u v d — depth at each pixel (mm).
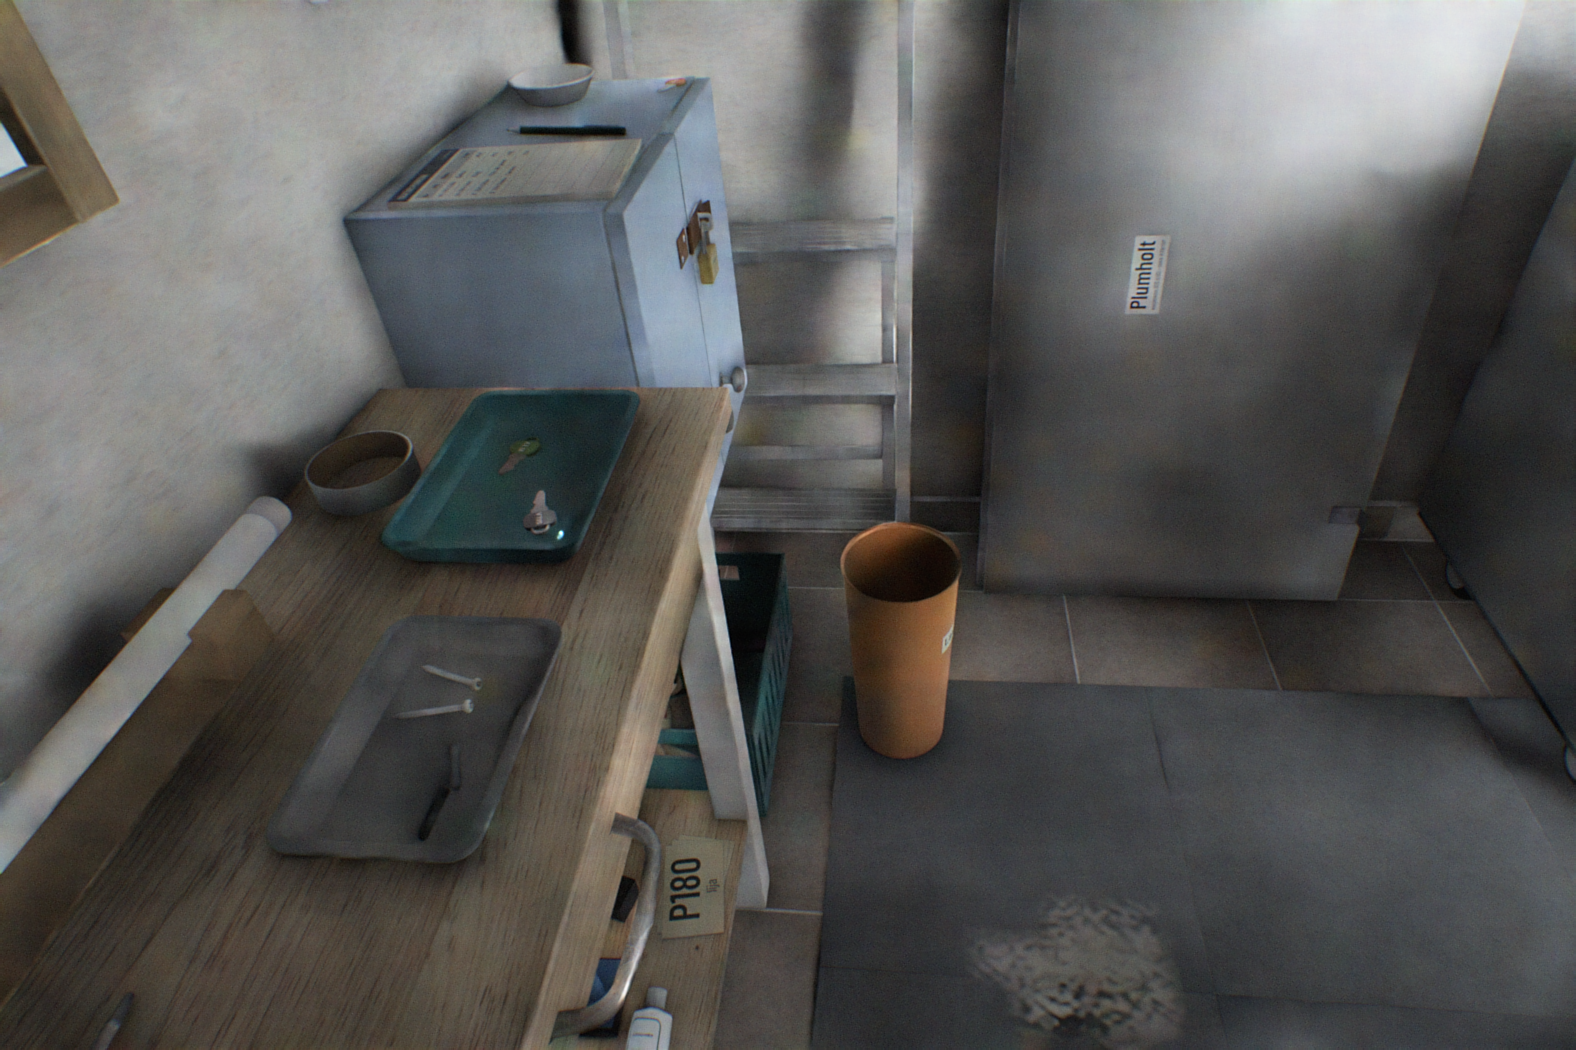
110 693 520
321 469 754
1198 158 1301
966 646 1645
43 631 557
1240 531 1613
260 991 439
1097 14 1221
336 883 480
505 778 499
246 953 454
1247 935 1217
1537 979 1153
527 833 496
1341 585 1701
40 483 553
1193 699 1517
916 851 1340
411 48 950
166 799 528
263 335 741
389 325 904
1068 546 1667
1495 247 1426
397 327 905
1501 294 1472
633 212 839
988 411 1562
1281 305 1398
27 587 546
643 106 1056
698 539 862
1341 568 1631
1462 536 1494
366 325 879
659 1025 934
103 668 598
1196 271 1385
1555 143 1326
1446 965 1172
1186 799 1377
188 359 665
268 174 744
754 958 1241
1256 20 1206
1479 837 1301
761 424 1771
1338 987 1160
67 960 458
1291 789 1378
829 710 1555
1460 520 1500
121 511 610
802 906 1293
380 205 858
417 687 576
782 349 1663
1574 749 1250
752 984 1215
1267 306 1401
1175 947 1211
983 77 1345
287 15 764
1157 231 1360
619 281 852
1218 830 1335
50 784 481
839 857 1341
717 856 1114
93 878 488
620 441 736
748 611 1661
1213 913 1242
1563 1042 1097
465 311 886
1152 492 1591
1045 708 1522
